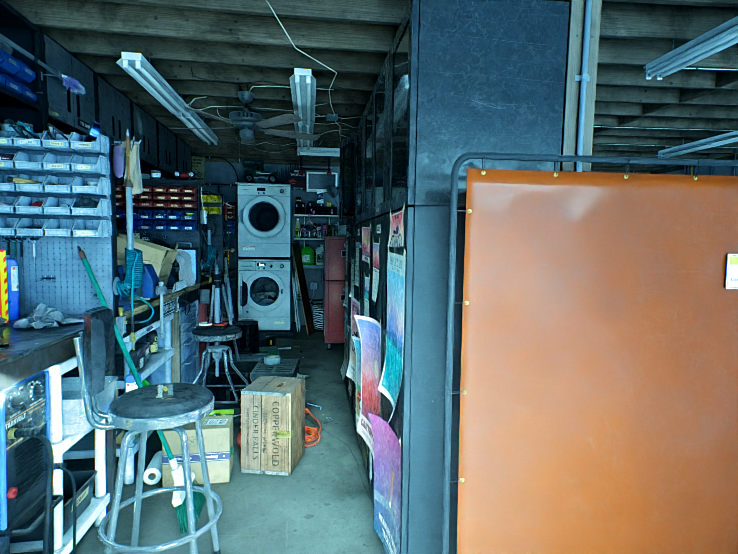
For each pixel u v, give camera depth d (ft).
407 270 5.142
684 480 4.906
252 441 9.131
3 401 5.100
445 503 4.547
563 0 5.312
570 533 4.770
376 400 7.318
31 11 9.461
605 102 15.123
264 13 8.724
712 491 4.949
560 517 4.735
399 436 5.499
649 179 4.608
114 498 5.687
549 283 4.555
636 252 4.640
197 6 8.554
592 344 4.644
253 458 9.151
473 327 4.496
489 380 4.551
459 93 5.063
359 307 9.953
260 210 23.167
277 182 22.376
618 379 4.717
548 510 4.714
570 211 4.527
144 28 9.710
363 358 8.047
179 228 12.905
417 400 5.259
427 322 5.207
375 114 7.782
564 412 4.661
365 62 11.564
